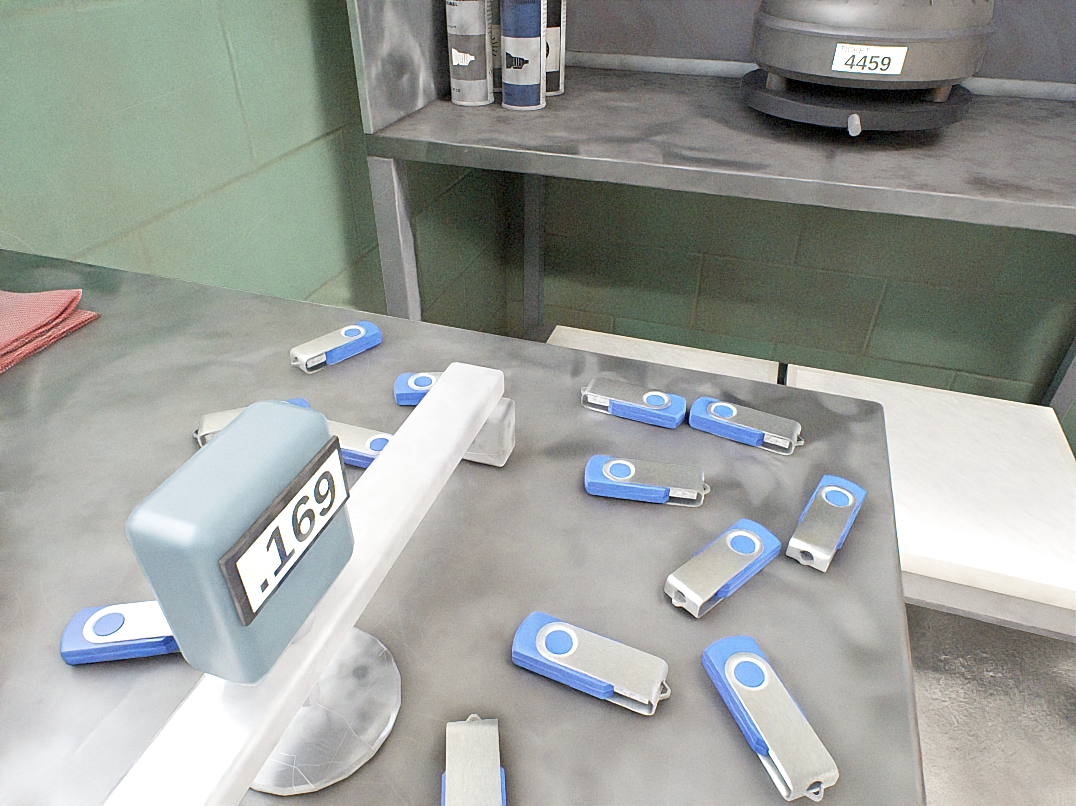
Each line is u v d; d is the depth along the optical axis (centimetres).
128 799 17.7
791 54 88.6
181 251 80.3
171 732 19.1
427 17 104.0
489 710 24.4
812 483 33.8
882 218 150.9
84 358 42.6
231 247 87.8
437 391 32.2
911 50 82.5
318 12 95.1
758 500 32.8
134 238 73.9
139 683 25.1
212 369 41.6
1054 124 101.4
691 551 30.3
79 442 36.1
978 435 140.2
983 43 85.9
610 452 35.6
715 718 24.2
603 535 31.0
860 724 24.0
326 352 41.5
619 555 30.1
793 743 22.3
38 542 30.6
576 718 24.1
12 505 32.4
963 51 84.1
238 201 87.5
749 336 175.9
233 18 81.1
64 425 37.2
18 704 24.5
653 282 176.0
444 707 24.4
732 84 121.8
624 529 31.3
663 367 41.9
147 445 35.9
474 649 26.3
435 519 31.8
